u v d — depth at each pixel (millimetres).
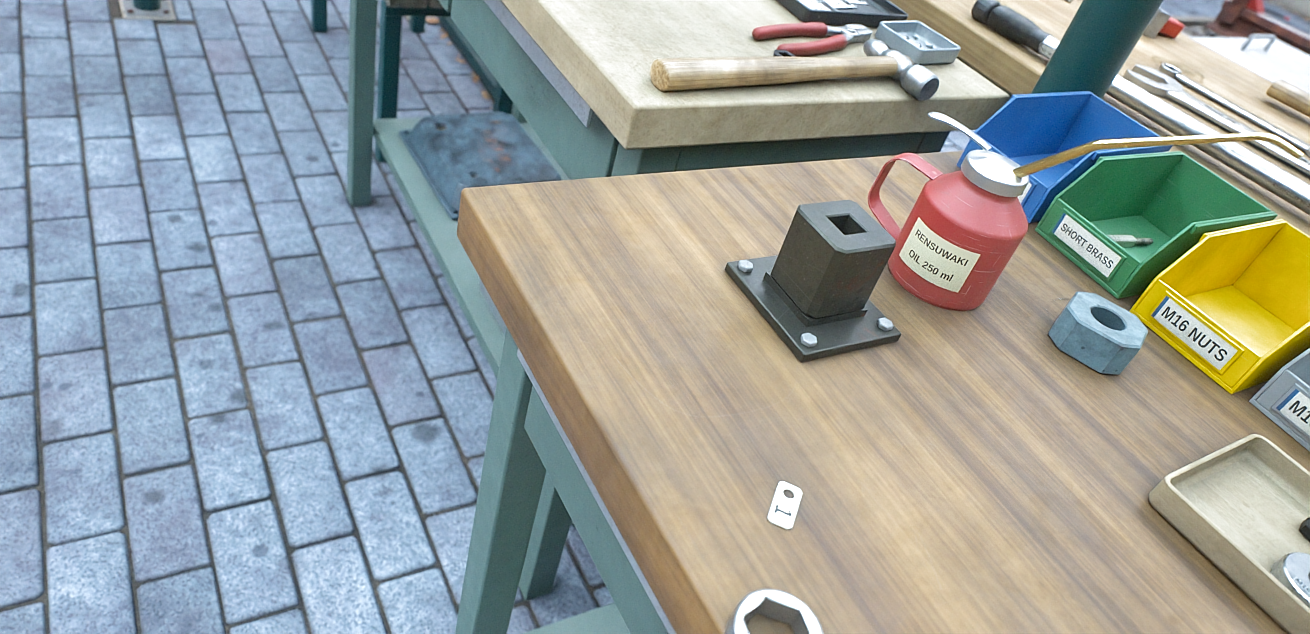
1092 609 470
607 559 614
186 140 2048
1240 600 500
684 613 439
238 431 1462
